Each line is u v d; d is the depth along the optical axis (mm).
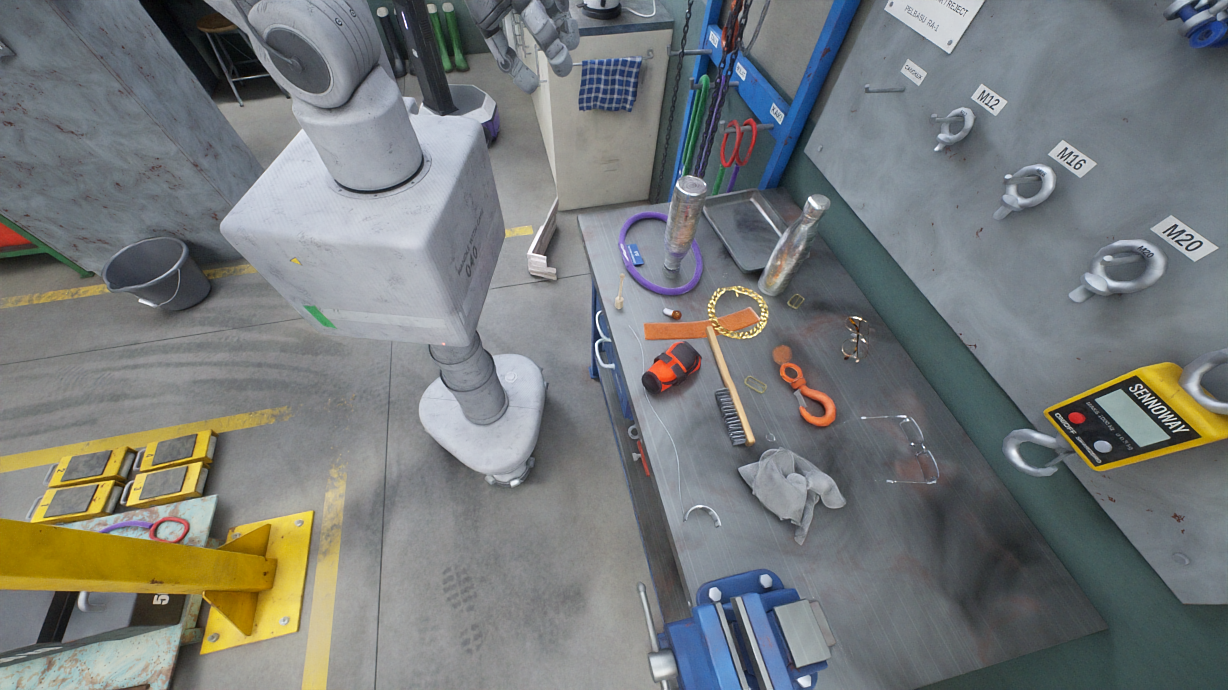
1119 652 653
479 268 832
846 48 949
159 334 1973
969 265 742
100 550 920
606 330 1297
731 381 857
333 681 1286
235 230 610
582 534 1520
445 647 1335
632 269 1035
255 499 1574
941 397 873
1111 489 604
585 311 2075
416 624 1367
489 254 889
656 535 1331
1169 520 551
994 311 715
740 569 695
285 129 2914
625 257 1056
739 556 706
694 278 1022
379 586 1426
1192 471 523
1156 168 508
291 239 609
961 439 823
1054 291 628
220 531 1513
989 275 713
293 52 495
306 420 1747
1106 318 576
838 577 690
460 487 1606
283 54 498
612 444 1705
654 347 932
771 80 1224
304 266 657
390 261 625
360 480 1616
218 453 1668
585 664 1315
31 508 1481
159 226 1988
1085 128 563
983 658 634
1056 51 578
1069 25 560
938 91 741
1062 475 685
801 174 1170
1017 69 624
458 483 1614
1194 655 571
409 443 1698
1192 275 495
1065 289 615
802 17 1062
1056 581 691
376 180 633
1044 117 603
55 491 1503
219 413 1760
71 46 1404
